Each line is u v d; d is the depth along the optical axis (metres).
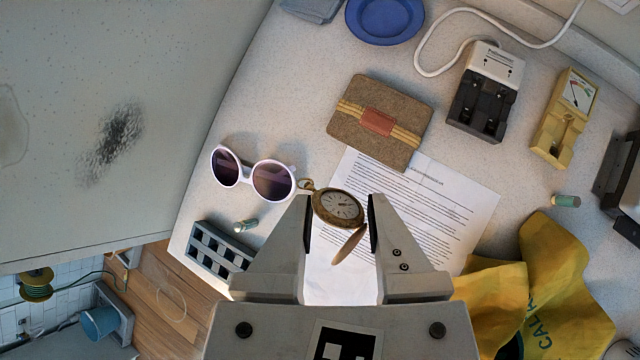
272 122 0.375
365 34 0.324
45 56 0.146
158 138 0.315
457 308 0.088
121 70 0.222
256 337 0.085
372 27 0.333
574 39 0.237
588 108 0.249
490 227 0.308
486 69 0.276
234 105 0.390
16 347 1.030
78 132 0.207
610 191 0.248
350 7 0.326
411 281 0.104
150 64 0.251
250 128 0.383
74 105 0.191
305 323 0.088
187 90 0.322
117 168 0.273
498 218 0.305
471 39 0.300
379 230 0.131
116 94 0.230
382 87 0.318
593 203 0.268
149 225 0.367
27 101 0.148
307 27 0.360
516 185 0.298
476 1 0.287
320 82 0.357
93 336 1.443
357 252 0.349
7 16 0.106
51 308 1.284
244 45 0.376
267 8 0.373
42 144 0.175
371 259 0.345
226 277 0.377
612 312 0.256
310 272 0.365
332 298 0.358
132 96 0.250
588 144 0.269
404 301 0.102
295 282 0.108
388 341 0.082
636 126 0.245
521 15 0.262
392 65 0.333
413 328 0.084
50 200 0.201
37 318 1.183
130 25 0.204
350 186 0.349
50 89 0.163
